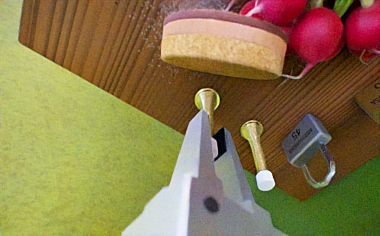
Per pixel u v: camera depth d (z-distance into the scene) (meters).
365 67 0.194
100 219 0.300
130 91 0.205
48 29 0.168
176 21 0.115
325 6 0.162
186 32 0.111
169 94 0.208
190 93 0.208
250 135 0.222
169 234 0.059
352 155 0.268
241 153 0.262
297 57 0.146
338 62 0.191
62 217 0.272
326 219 0.296
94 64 0.187
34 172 0.283
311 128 0.212
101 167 0.351
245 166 0.277
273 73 0.126
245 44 0.108
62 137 0.339
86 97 0.423
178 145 0.515
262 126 0.233
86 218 0.290
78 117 0.382
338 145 0.257
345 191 0.290
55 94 0.381
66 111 0.374
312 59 0.139
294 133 0.233
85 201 0.302
